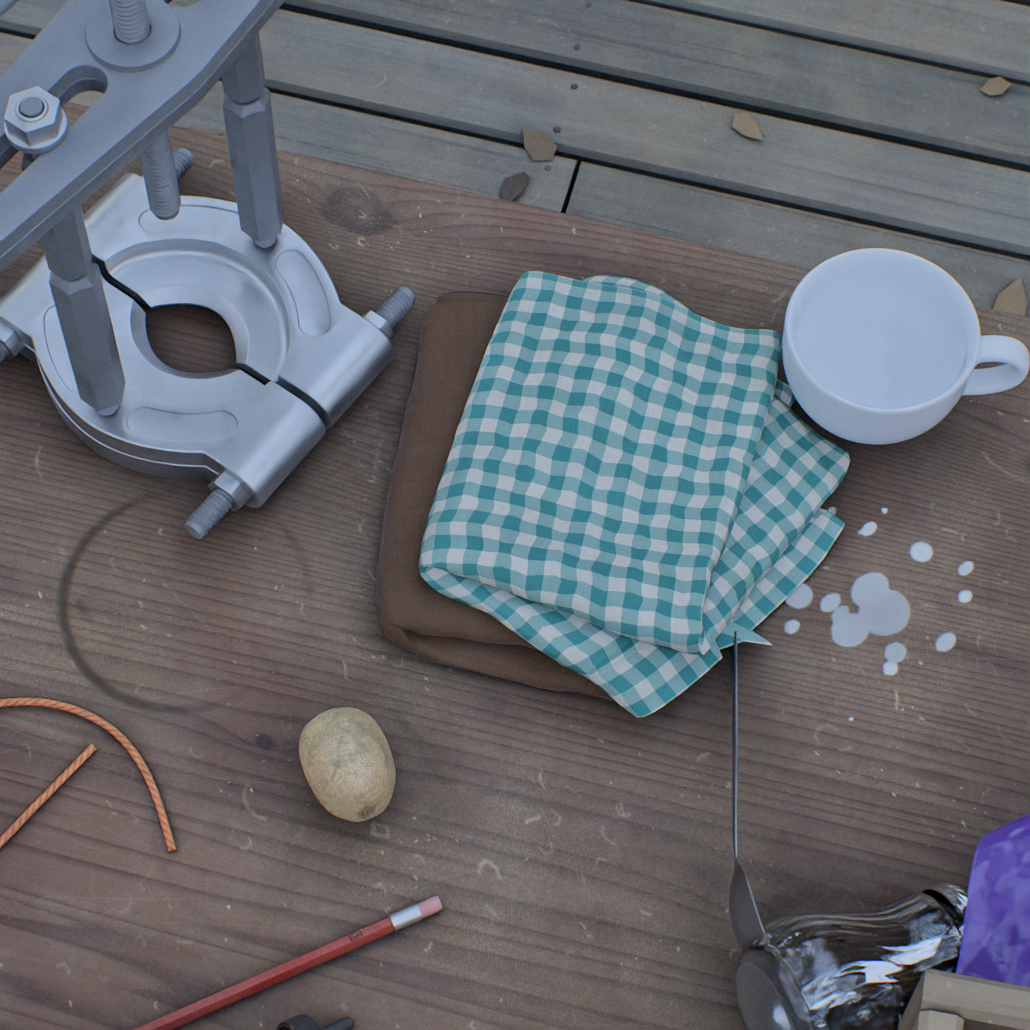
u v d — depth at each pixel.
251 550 1.211
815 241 2.240
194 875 1.132
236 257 1.264
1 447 1.237
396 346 1.267
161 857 1.136
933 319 1.236
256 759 1.159
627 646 1.156
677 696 1.177
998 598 1.204
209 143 1.326
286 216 1.304
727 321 1.277
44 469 1.231
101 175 1.030
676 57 2.335
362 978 1.110
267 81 2.319
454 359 1.235
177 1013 1.095
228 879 1.131
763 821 1.148
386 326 1.247
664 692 1.154
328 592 1.201
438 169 2.271
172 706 1.172
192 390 1.232
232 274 1.265
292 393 1.231
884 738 1.168
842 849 1.142
